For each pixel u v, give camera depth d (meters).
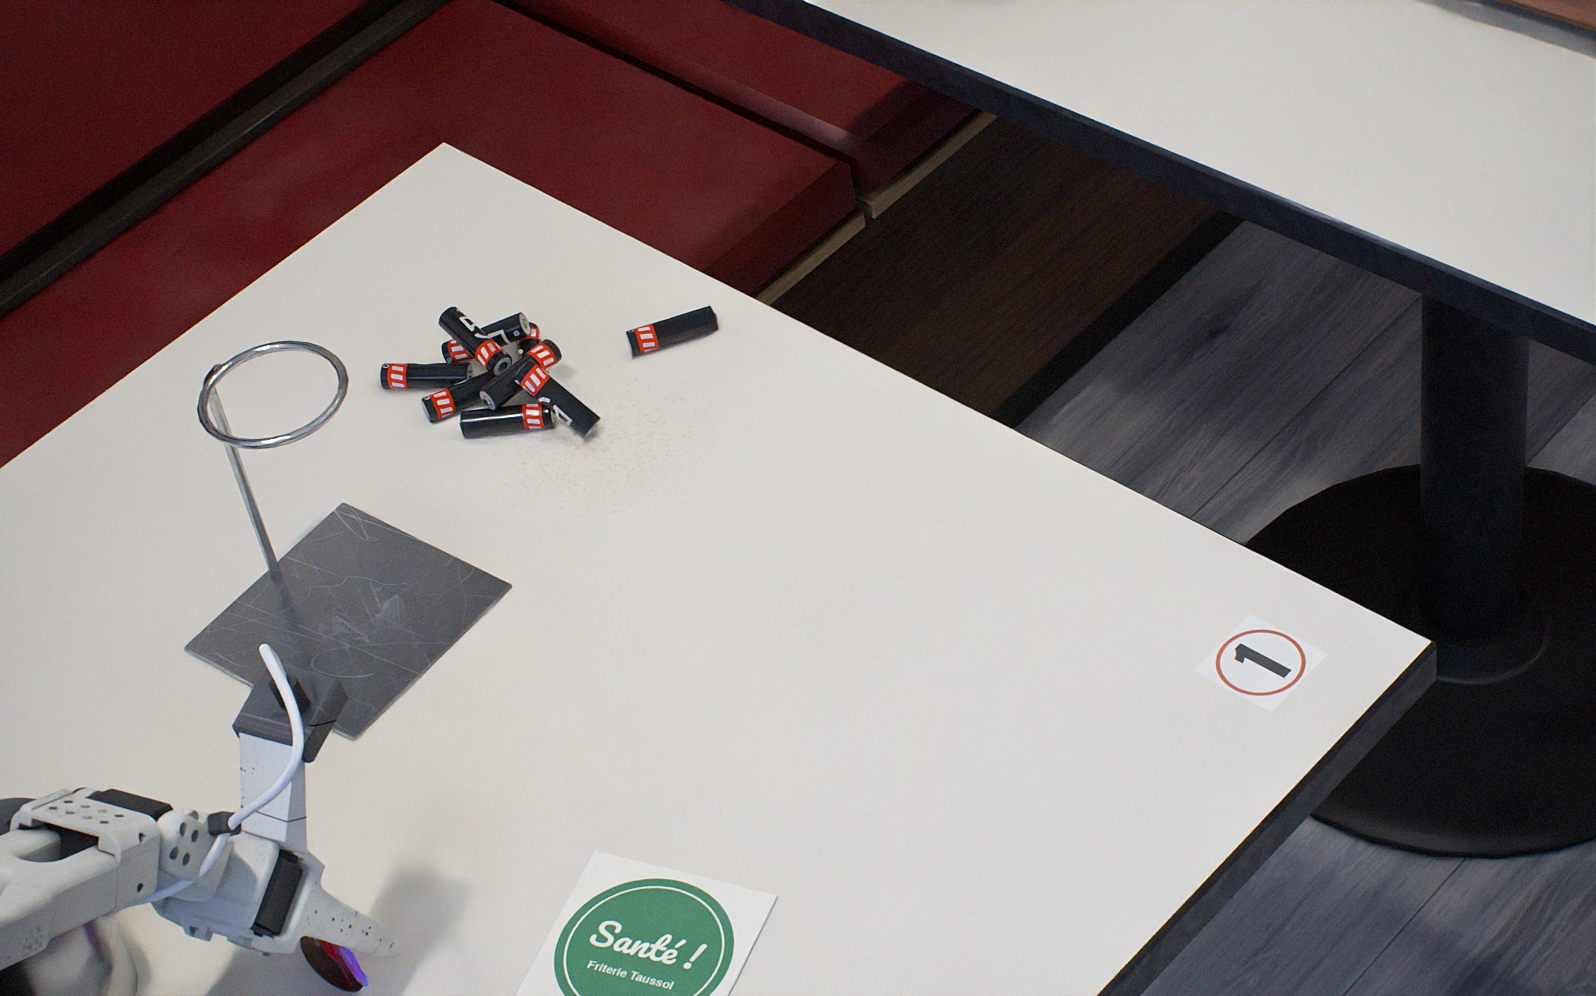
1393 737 2.367
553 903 1.434
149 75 2.206
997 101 1.837
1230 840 1.409
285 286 1.780
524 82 2.364
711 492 1.614
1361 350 2.717
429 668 1.551
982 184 2.440
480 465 1.652
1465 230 1.682
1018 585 1.539
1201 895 1.392
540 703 1.524
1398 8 1.828
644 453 1.642
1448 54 1.792
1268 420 2.670
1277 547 2.531
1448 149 1.732
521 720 1.518
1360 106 1.769
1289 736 1.448
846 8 1.900
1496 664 2.383
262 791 1.325
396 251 1.790
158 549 1.638
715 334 1.702
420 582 1.591
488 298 1.749
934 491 1.593
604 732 1.505
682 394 1.671
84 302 2.244
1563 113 1.741
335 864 1.468
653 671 1.530
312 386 1.715
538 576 1.587
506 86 2.364
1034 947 1.381
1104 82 1.815
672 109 2.316
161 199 2.337
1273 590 1.514
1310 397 2.683
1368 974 2.252
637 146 2.290
